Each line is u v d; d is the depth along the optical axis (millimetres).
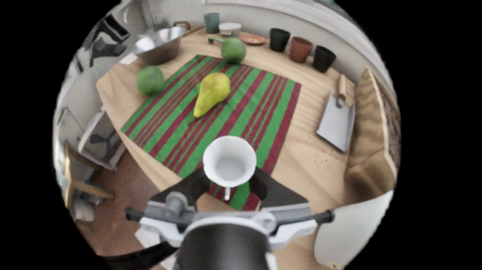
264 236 60
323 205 171
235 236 53
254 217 70
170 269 404
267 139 229
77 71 481
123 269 113
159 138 239
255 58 354
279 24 374
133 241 801
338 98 258
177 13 573
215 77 223
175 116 261
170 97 288
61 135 535
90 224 776
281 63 342
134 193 1020
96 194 765
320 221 79
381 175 105
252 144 226
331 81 310
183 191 112
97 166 1062
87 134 743
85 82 642
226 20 487
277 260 138
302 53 310
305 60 340
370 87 182
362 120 197
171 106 275
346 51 273
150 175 207
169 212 77
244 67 329
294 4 256
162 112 269
